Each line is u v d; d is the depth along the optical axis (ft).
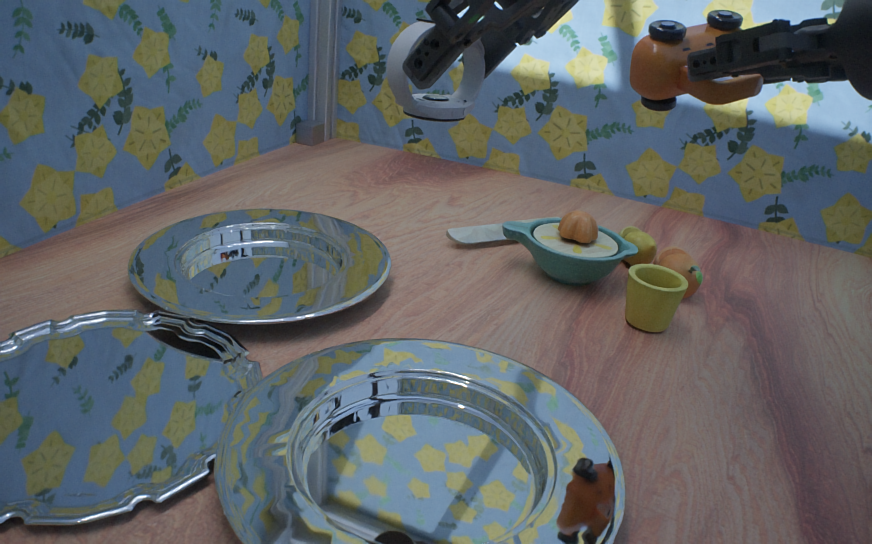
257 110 3.278
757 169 2.957
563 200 3.156
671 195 3.182
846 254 2.874
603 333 2.005
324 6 3.421
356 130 3.783
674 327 2.078
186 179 2.916
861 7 1.108
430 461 1.418
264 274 2.161
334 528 1.134
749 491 1.392
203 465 1.298
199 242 2.216
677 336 2.025
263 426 1.363
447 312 2.044
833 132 2.748
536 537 1.150
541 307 2.128
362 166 3.368
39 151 2.145
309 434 1.439
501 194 3.149
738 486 1.406
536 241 2.225
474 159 3.552
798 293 2.412
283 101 3.470
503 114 3.386
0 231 2.076
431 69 1.228
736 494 1.382
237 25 2.950
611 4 2.952
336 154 3.531
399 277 2.237
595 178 3.313
